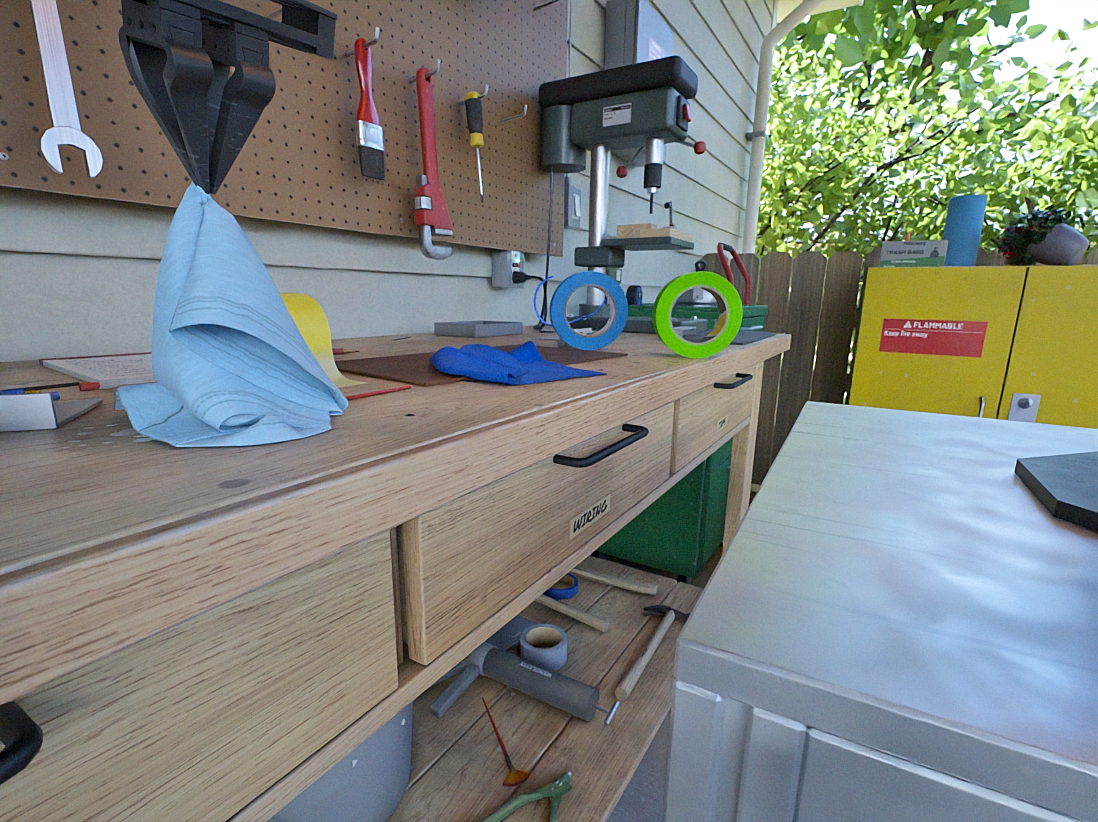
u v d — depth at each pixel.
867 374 2.039
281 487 0.246
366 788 0.755
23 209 0.649
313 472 0.263
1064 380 1.756
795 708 0.161
